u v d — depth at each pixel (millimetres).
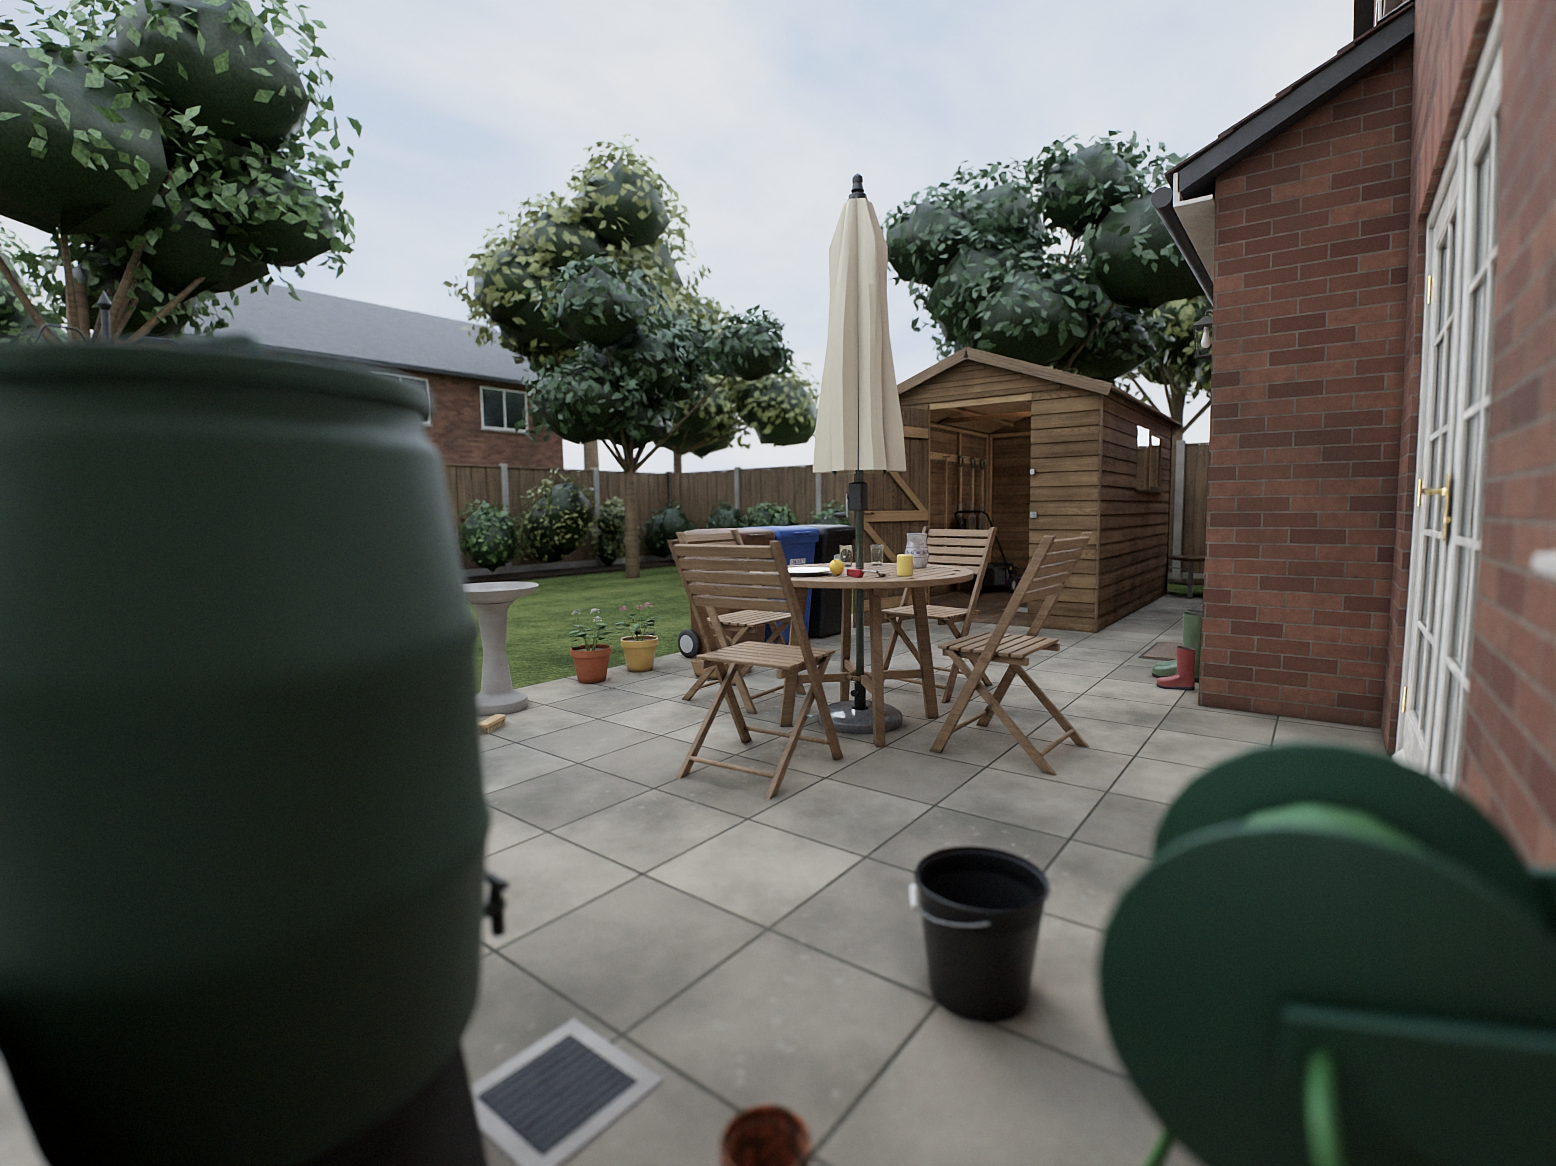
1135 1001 659
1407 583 2718
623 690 4081
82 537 580
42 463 577
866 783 2642
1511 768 1042
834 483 12435
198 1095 637
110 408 600
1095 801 2439
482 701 3610
